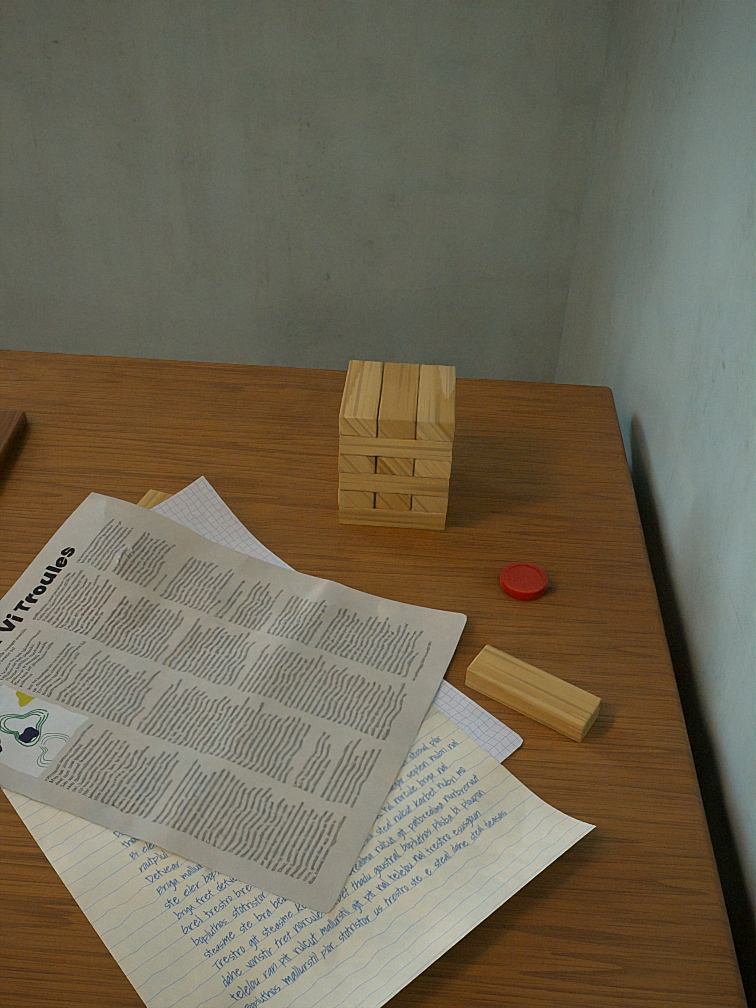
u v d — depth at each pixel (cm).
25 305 140.3
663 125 83.9
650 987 46.0
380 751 55.8
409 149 123.5
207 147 125.1
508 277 132.8
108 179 128.5
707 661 62.1
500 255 131.0
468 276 133.1
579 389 87.2
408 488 69.3
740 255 60.9
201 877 49.5
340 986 45.2
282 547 69.5
